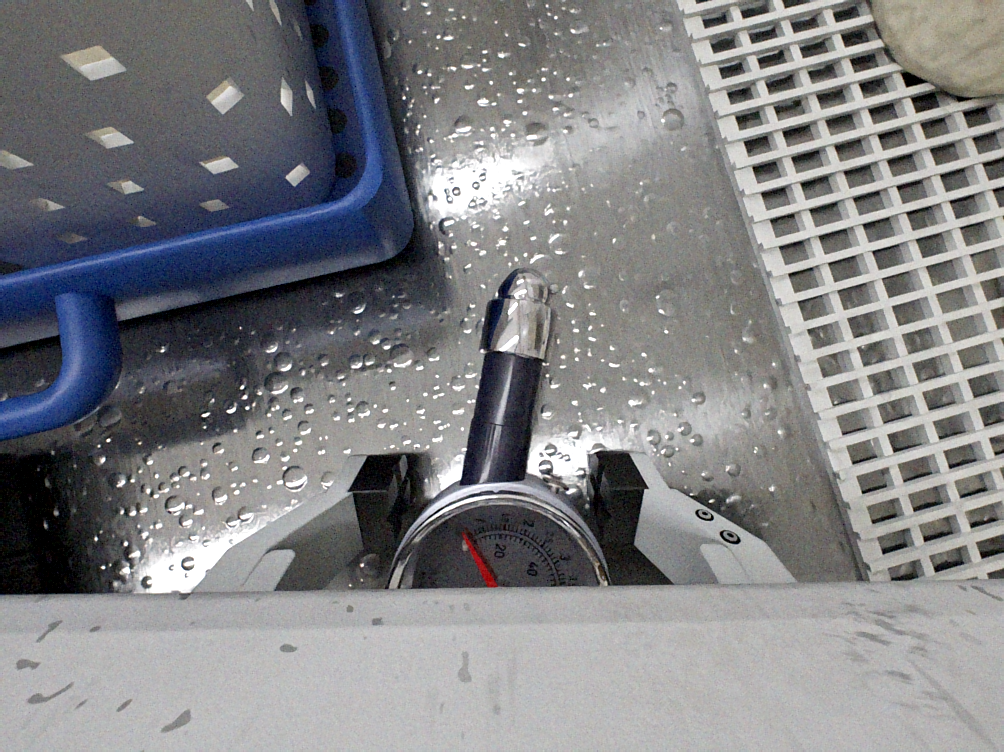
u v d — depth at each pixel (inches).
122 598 2.03
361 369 4.40
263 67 2.92
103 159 2.86
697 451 4.35
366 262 4.21
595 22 4.76
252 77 2.82
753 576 2.47
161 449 4.32
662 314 4.47
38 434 4.33
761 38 4.76
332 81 4.41
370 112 3.27
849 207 4.49
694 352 4.44
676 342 4.45
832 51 4.70
